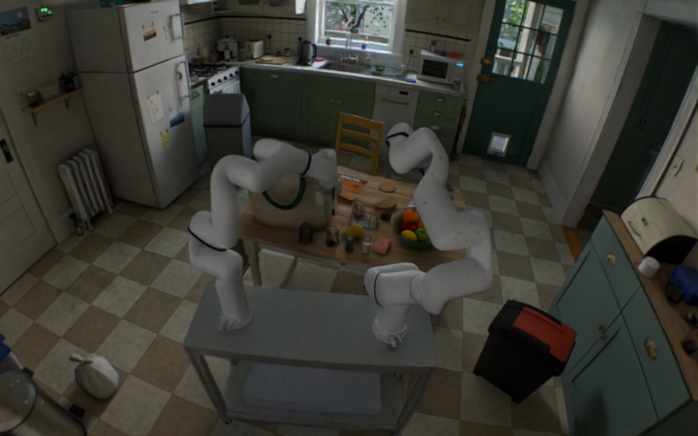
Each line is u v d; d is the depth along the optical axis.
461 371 1.876
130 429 1.407
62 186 2.341
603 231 1.728
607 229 1.689
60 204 2.350
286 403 1.451
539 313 1.618
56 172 2.258
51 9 1.806
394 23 3.614
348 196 1.866
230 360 1.629
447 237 0.735
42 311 1.851
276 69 3.556
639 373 1.155
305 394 1.470
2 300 1.841
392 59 3.796
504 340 1.570
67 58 2.102
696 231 1.387
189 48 3.525
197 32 3.575
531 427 1.588
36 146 2.030
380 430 1.482
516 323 1.579
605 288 1.592
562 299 2.068
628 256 1.471
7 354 1.132
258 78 3.691
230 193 0.963
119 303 2.021
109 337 1.808
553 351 1.431
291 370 1.562
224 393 1.529
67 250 2.331
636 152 3.080
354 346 1.160
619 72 2.325
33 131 1.978
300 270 2.446
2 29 1.523
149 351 1.786
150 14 2.095
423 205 0.794
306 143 4.097
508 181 3.778
